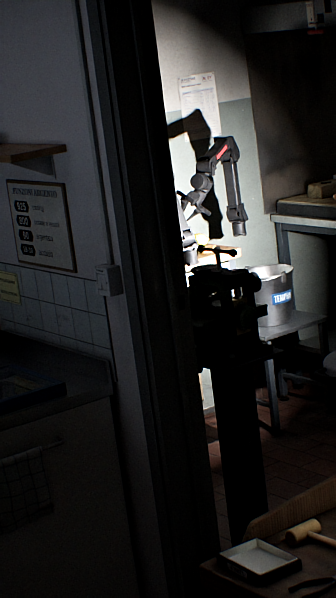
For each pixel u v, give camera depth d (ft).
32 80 11.662
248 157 18.821
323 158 19.699
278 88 18.986
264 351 12.523
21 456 10.991
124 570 12.018
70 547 11.611
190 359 11.321
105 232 11.120
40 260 12.316
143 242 10.863
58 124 11.450
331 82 19.616
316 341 19.434
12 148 11.717
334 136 19.785
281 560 7.070
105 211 11.076
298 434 17.662
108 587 11.928
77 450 11.532
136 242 10.820
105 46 10.477
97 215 11.255
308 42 19.237
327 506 7.722
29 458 11.034
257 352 12.470
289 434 17.711
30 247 12.429
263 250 19.211
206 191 16.639
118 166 10.720
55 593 11.571
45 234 12.098
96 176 11.018
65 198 11.627
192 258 16.051
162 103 10.805
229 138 17.163
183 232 16.076
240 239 18.916
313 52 19.321
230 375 12.595
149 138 10.718
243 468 12.849
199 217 18.409
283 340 19.674
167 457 11.299
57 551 11.530
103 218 11.091
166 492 11.428
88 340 11.901
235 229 17.633
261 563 7.067
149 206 10.855
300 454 16.872
